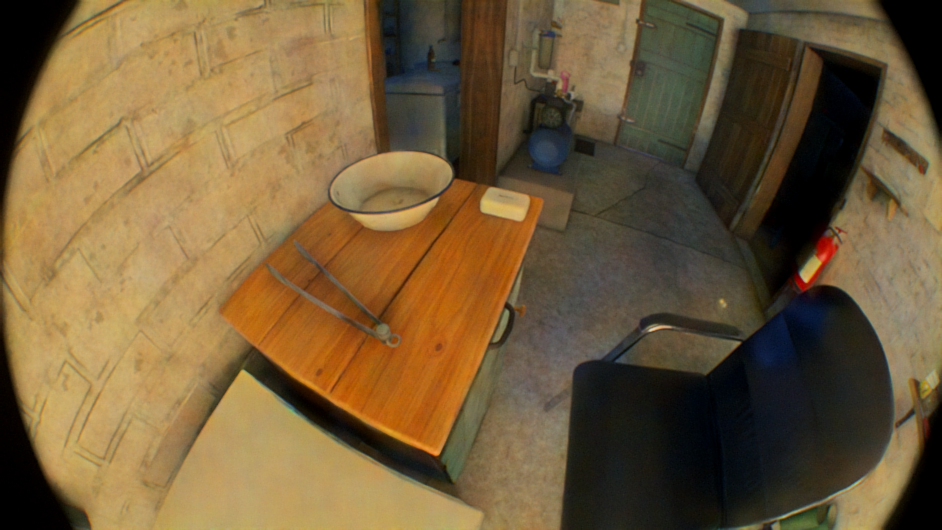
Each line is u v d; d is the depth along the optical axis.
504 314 0.616
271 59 0.316
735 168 2.030
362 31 0.464
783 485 0.275
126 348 0.189
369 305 0.391
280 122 0.391
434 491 0.304
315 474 0.277
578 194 2.334
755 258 1.910
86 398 0.101
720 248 1.964
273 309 0.373
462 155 1.715
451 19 2.888
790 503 0.229
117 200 0.158
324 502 0.253
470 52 1.268
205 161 0.283
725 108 2.075
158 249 0.239
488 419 1.099
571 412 0.696
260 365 0.479
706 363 1.244
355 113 0.564
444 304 0.399
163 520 0.136
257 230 0.423
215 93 0.252
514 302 0.766
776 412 0.397
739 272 1.767
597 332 1.406
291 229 0.502
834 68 0.943
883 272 0.402
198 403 0.323
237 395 0.330
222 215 0.342
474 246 0.483
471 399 0.516
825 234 0.903
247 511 0.214
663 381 0.705
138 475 0.158
